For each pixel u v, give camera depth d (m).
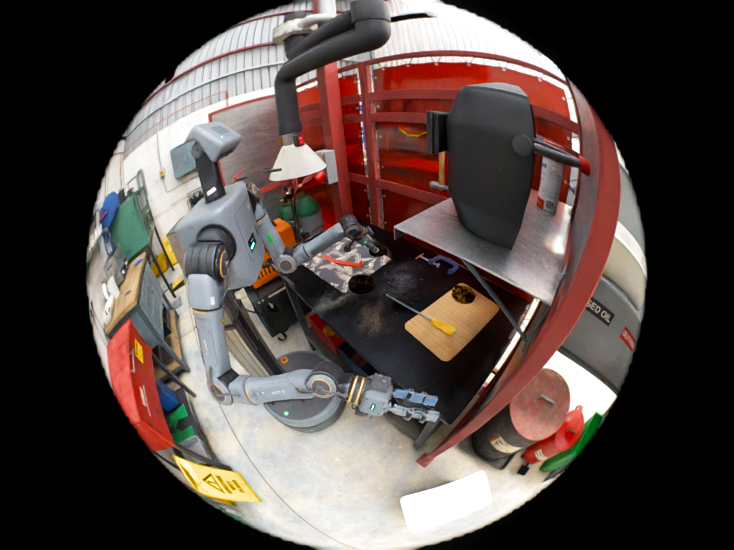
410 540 0.461
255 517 0.555
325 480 0.969
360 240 1.021
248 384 0.473
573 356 0.709
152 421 0.477
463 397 0.605
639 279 0.206
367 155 1.212
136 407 0.398
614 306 0.472
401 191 1.171
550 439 0.631
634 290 0.242
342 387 0.432
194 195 3.102
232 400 0.476
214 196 0.557
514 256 0.353
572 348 0.721
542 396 0.693
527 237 0.398
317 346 1.544
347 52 0.489
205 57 1.580
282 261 0.963
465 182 0.355
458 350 0.736
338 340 1.404
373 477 0.985
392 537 0.528
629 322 0.366
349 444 1.180
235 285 0.645
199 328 0.461
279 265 0.974
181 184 2.904
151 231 2.080
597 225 0.125
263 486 0.865
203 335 0.462
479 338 0.765
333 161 1.277
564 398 0.660
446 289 0.975
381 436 1.214
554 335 0.211
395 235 0.465
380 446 1.158
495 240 0.377
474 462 0.955
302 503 0.800
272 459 1.060
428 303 0.925
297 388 0.445
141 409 0.441
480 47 2.210
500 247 0.376
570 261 0.350
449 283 1.002
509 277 0.315
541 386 0.763
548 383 0.761
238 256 0.591
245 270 0.627
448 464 0.990
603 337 0.544
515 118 0.225
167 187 2.720
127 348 0.657
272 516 0.632
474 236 0.408
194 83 1.945
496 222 0.344
